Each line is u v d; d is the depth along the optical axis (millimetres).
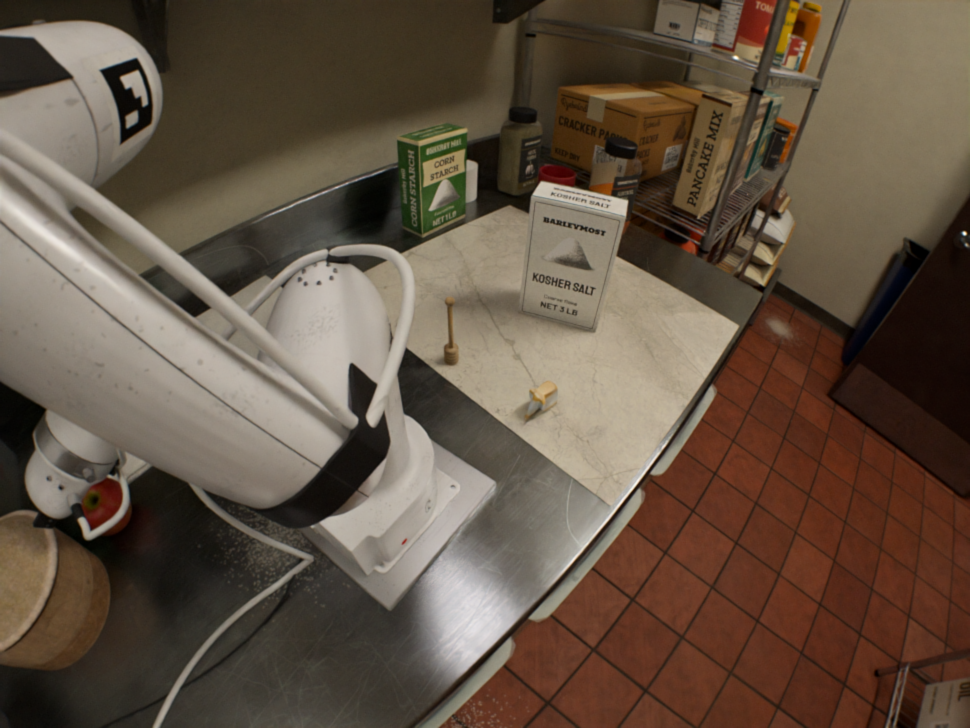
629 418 552
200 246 637
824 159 1750
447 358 593
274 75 587
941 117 1221
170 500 433
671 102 995
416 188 761
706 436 1643
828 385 1873
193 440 134
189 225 631
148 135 168
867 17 1223
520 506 466
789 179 1956
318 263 257
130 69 134
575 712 974
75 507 253
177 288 638
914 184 1459
